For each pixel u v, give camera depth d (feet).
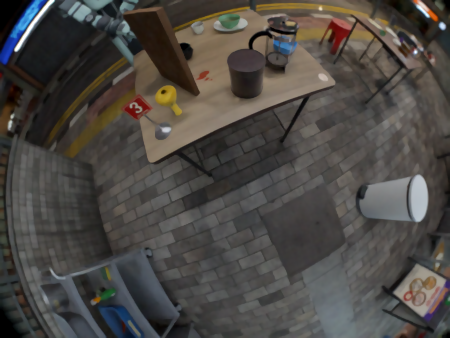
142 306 2.960
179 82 1.600
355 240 3.297
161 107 1.688
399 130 3.682
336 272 3.178
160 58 1.272
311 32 4.873
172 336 2.378
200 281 3.510
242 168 3.976
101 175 4.377
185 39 1.950
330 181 3.701
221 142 4.149
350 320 2.619
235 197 3.857
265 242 3.586
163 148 1.579
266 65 1.665
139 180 4.186
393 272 2.744
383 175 3.515
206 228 3.775
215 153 4.116
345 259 3.225
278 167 3.904
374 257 3.064
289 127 3.123
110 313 1.830
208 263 3.598
